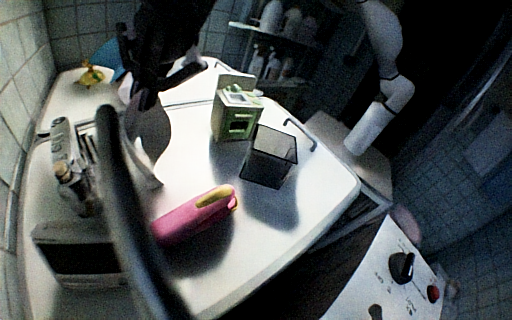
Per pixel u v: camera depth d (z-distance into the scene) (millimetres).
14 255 120
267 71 976
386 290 186
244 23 666
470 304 326
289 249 252
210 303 179
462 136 622
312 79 1381
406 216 886
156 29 139
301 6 789
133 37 156
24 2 143
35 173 198
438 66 1958
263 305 352
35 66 255
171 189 269
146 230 69
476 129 540
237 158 354
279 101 1342
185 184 283
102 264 130
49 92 352
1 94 137
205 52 763
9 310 70
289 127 495
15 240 131
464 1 691
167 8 109
